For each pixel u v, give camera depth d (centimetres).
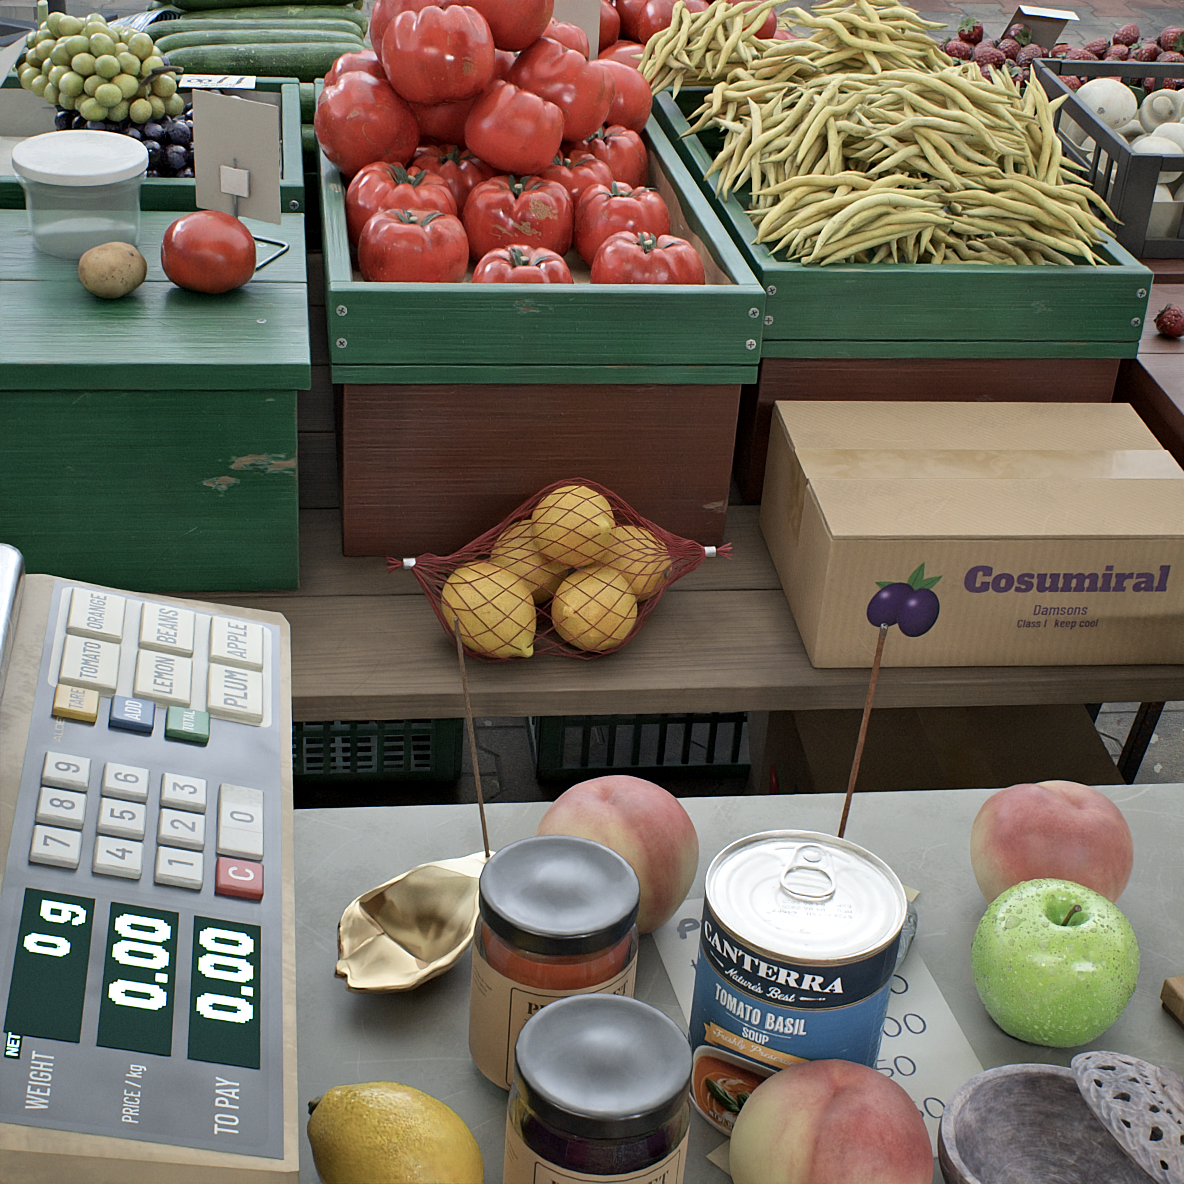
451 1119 84.8
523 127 170.1
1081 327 167.6
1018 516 150.5
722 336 154.9
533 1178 80.9
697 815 112.0
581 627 147.7
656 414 158.6
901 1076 95.8
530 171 172.8
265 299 155.1
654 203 170.7
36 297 152.8
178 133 173.9
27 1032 67.8
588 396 157.1
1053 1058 97.5
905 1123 83.7
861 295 163.6
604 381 155.4
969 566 149.0
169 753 83.2
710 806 112.7
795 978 86.2
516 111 170.0
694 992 92.0
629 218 169.5
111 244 152.8
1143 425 165.1
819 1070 85.8
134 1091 67.1
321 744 262.4
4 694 83.3
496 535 149.4
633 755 260.1
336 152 172.7
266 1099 68.8
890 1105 83.9
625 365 155.2
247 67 214.2
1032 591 150.8
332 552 162.4
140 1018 70.0
